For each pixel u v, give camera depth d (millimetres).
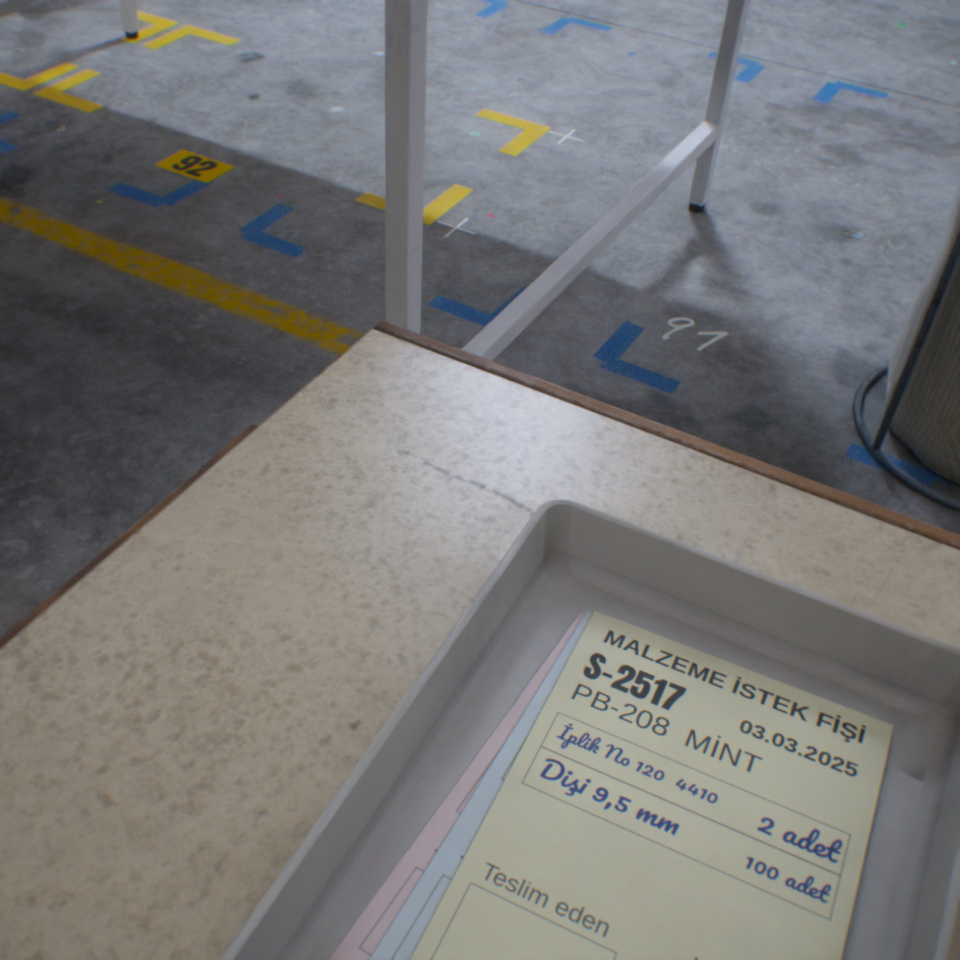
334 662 376
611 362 2080
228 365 2023
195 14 3328
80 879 314
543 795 333
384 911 306
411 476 448
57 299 2159
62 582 1613
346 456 456
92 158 2606
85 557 1652
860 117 2971
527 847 320
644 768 342
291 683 369
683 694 364
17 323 2093
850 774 344
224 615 389
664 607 396
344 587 402
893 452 1917
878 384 2065
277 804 335
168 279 2230
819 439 1935
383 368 502
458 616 394
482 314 2183
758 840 325
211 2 3409
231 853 322
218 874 317
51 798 333
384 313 2171
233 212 2444
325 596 398
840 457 1901
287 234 2382
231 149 2672
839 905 311
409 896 309
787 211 2557
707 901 310
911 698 368
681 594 393
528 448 464
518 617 389
